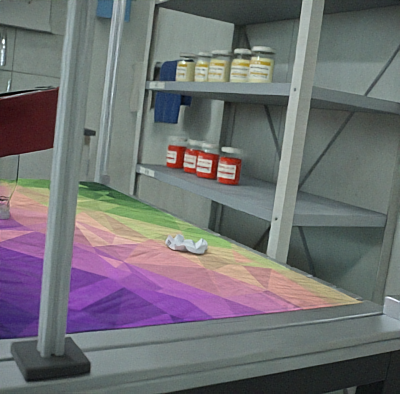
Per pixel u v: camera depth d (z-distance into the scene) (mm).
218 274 885
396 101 1499
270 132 1987
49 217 493
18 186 1480
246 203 1403
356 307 805
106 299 704
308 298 817
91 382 501
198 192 1615
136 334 609
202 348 595
